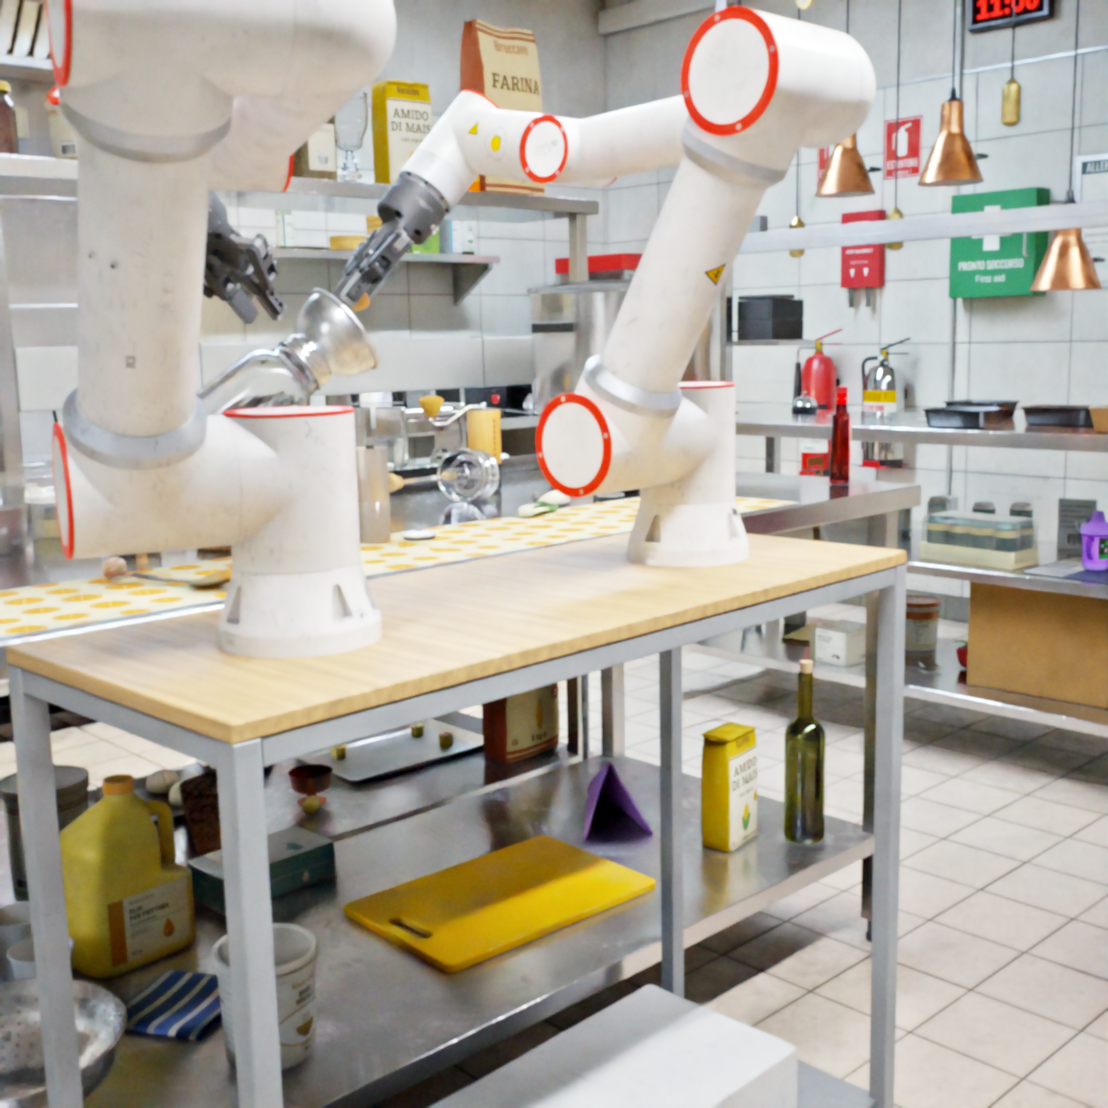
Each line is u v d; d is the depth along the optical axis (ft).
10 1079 5.519
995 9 15.684
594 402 4.714
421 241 5.363
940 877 9.227
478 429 7.847
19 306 14.499
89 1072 5.092
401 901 7.191
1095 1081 6.690
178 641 4.012
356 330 4.928
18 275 14.625
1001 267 15.840
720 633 4.501
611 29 20.069
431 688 3.572
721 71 4.119
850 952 8.137
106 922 6.424
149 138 2.844
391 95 8.510
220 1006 6.133
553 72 19.758
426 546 5.779
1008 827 10.109
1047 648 11.152
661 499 5.149
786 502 7.098
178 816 8.774
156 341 3.253
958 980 7.756
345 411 3.831
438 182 5.292
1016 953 8.075
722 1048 5.547
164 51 2.724
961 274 16.229
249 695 3.378
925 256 16.912
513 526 6.425
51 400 6.856
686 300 4.485
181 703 3.317
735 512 5.218
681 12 19.066
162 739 3.383
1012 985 7.685
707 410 5.061
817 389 17.781
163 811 6.801
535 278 19.928
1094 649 10.877
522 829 8.337
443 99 18.405
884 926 5.577
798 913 8.700
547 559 5.341
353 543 3.906
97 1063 5.125
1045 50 15.460
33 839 4.040
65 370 6.890
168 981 6.382
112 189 2.967
